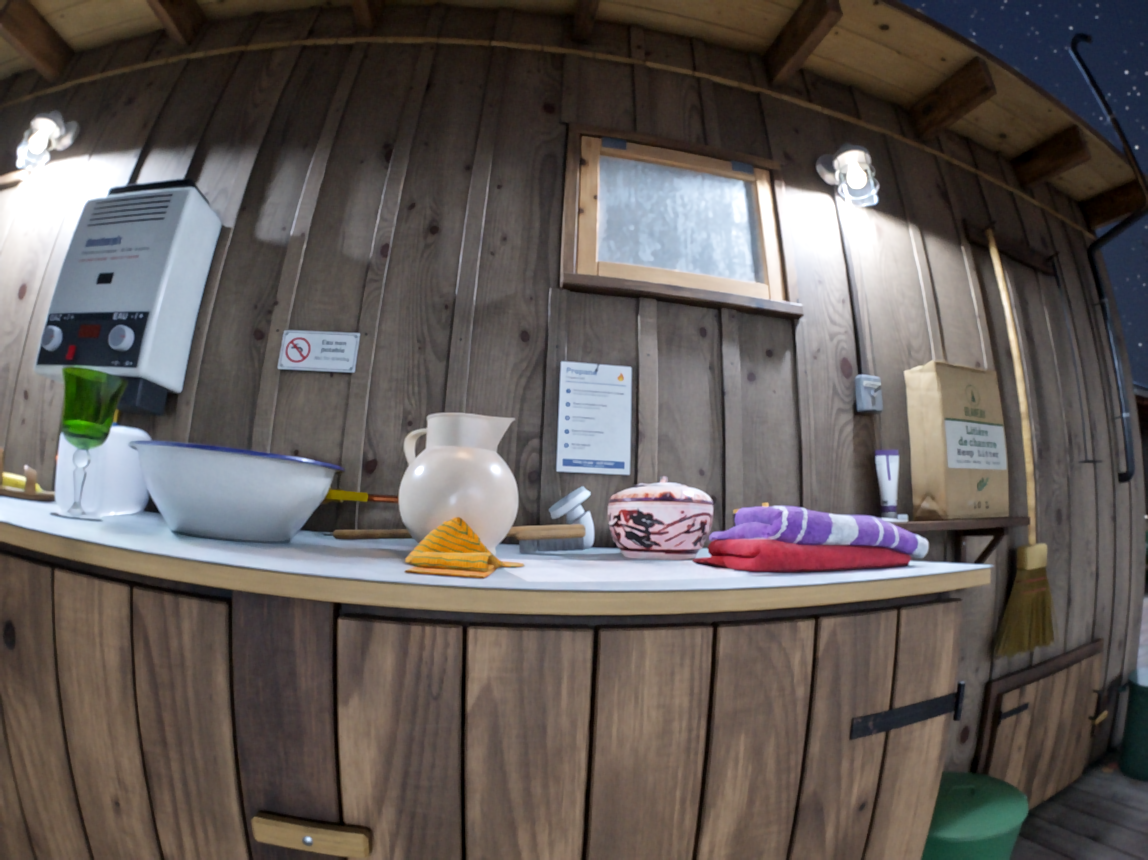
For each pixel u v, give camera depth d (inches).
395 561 19.15
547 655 14.84
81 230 29.82
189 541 17.23
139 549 12.65
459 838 13.35
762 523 21.50
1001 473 37.68
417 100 42.42
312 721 13.36
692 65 48.68
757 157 46.72
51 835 10.06
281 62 41.63
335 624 14.39
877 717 15.92
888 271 47.52
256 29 42.02
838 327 45.08
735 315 43.05
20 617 11.82
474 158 42.13
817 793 15.18
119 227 30.45
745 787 14.90
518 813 13.77
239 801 12.41
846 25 42.82
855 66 49.15
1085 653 43.51
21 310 33.28
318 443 36.47
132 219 30.73
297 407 36.65
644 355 41.10
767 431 41.98
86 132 37.06
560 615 15.87
